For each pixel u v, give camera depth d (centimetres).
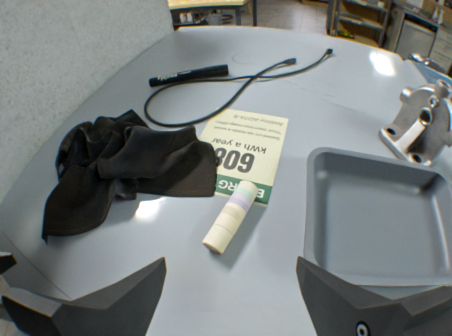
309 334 13.3
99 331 5.6
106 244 19.0
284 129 26.2
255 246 18.1
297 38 46.5
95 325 5.5
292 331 13.6
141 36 48.3
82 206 21.5
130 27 43.6
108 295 7.1
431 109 17.6
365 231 17.2
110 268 17.6
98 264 17.8
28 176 26.3
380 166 18.9
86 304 6.3
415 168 17.7
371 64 37.7
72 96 35.7
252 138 25.6
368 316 5.3
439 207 16.6
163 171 21.8
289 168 22.6
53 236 19.7
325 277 8.7
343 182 20.5
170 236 19.2
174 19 369.9
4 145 24.3
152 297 9.6
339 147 23.9
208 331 14.2
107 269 17.5
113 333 6.3
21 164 28.4
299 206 19.9
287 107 28.9
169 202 21.4
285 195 20.7
